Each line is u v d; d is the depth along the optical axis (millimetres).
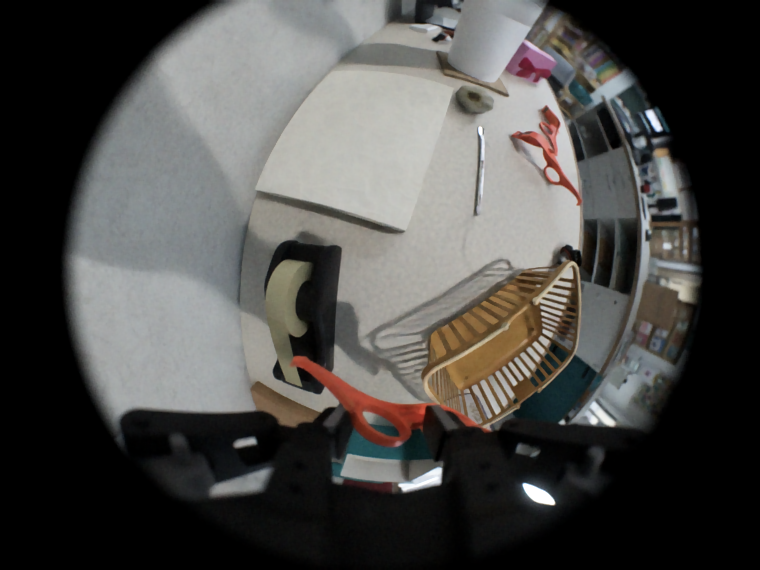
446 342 136
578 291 91
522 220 163
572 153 128
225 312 172
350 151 137
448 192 166
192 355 97
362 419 58
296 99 143
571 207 149
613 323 261
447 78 135
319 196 145
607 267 448
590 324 468
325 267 143
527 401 889
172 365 58
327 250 152
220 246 146
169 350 60
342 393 74
